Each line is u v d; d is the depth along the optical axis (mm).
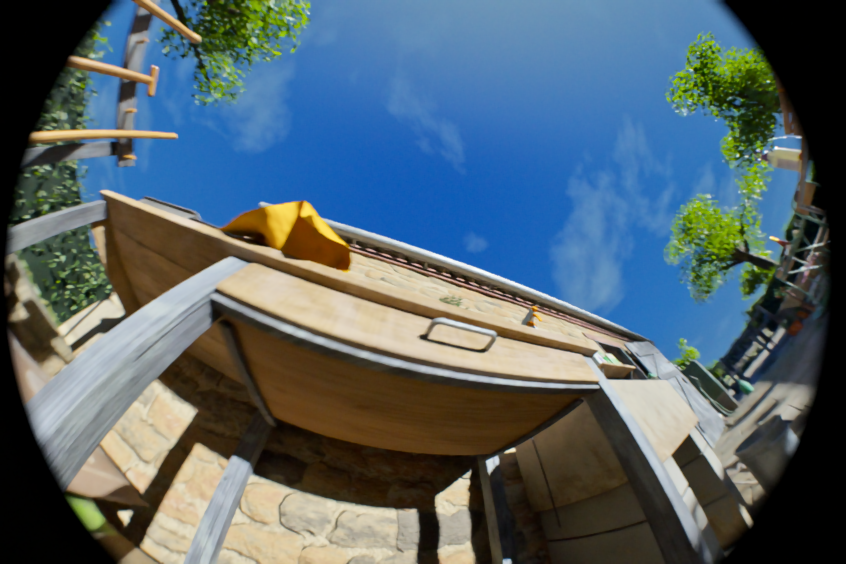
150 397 269
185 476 187
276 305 225
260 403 342
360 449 531
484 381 253
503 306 2048
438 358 253
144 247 256
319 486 372
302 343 221
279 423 487
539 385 271
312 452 459
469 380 250
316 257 357
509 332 349
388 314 300
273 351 252
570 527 237
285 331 213
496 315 1792
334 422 369
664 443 192
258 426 397
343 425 374
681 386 1213
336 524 290
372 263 1861
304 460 428
